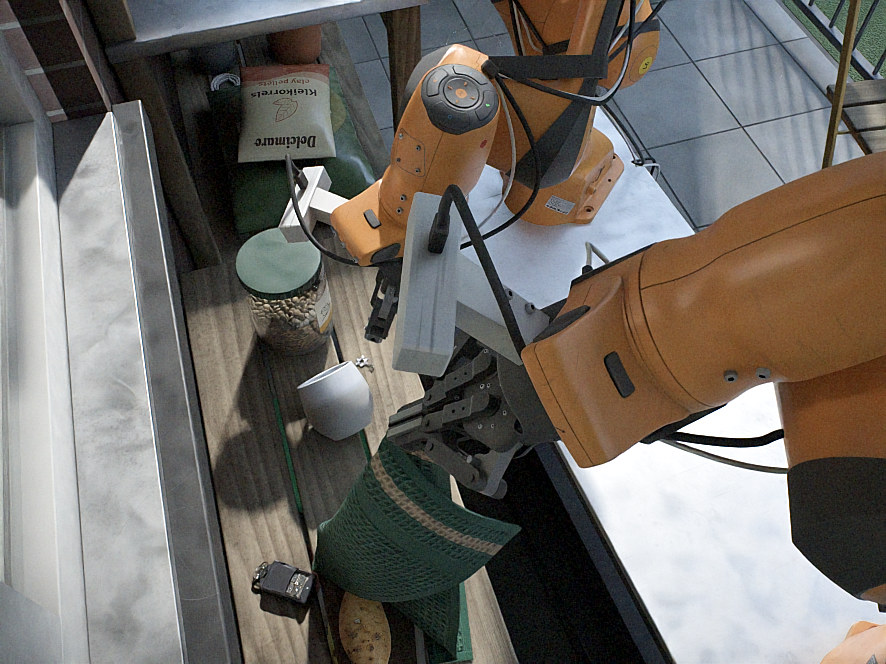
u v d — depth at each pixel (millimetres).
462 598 897
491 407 465
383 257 779
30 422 714
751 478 1045
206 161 1782
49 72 949
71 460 741
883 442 354
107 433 766
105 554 702
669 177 2139
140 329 834
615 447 360
